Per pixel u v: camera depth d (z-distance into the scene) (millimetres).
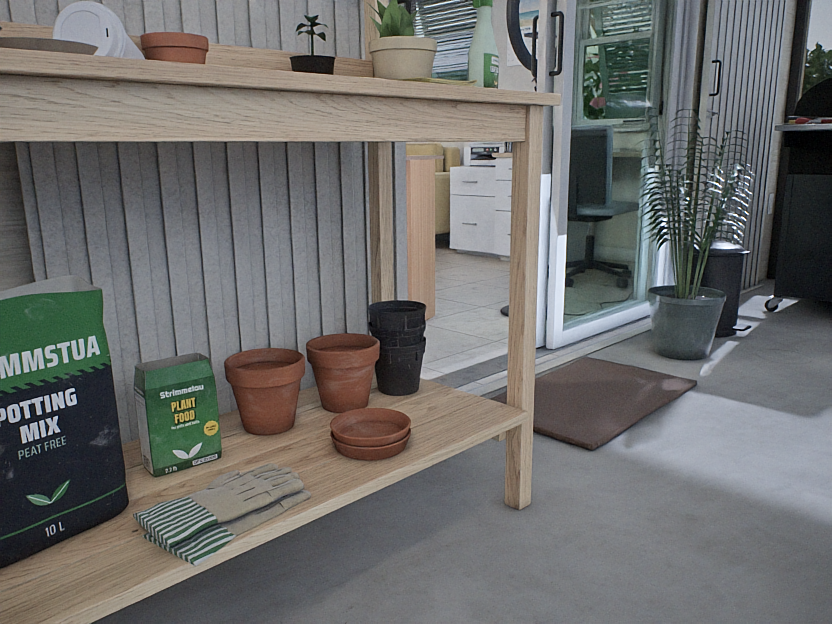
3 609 834
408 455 1243
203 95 863
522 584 1261
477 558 1342
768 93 3586
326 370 1409
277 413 1324
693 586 1249
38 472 931
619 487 1616
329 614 1185
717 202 3346
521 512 1510
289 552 1370
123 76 765
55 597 856
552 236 2618
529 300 1414
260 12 1482
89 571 908
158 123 829
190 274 1474
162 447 1165
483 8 1316
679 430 1937
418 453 1251
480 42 1313
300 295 1678
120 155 1325
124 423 1417
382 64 1370
